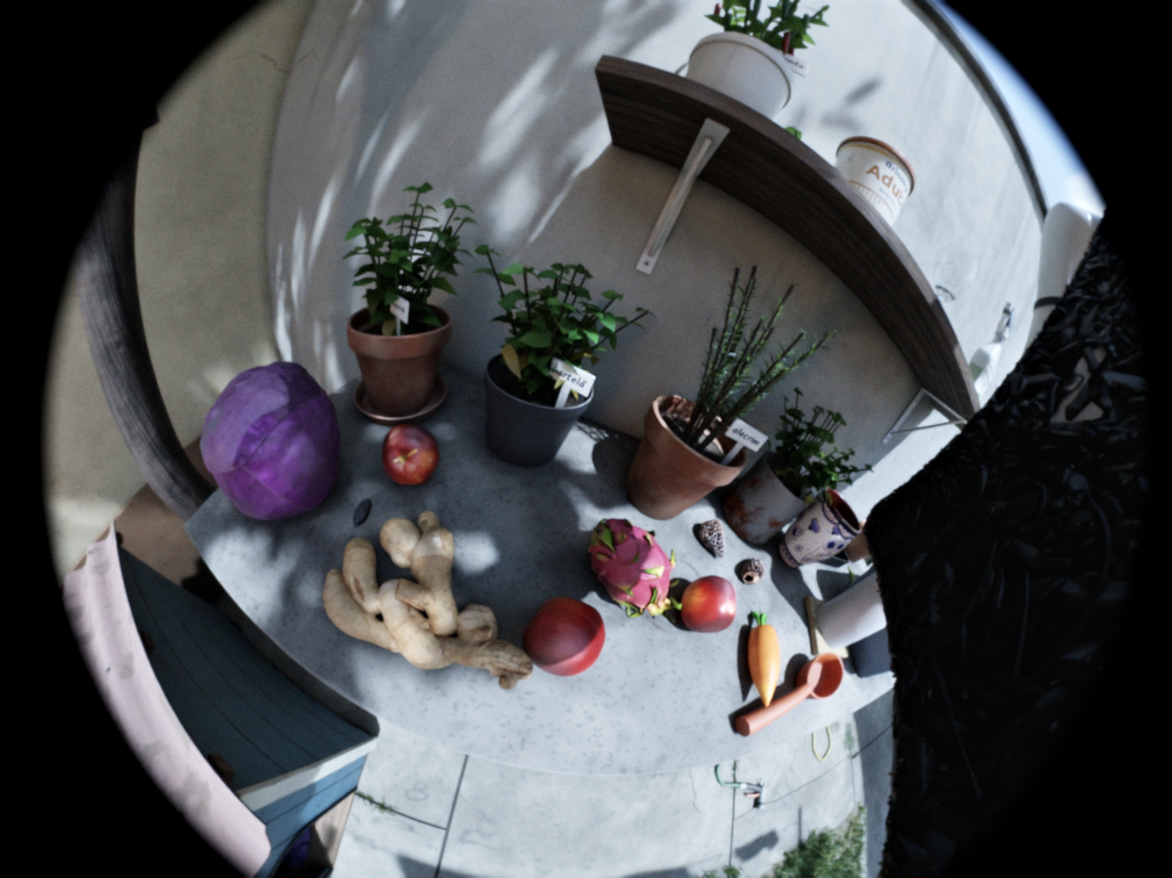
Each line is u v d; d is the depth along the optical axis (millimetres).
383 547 189
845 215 137
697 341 407
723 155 166
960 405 208
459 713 128
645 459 345
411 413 342
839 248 203
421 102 160
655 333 411
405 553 192
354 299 402
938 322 139
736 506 422
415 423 341
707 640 254
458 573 225
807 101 113
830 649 255
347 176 225
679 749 145
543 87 171
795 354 384
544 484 357
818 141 155
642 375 457
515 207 307
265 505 109
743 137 120
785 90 77
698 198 272
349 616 125
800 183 140
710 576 266
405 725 100
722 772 501
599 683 190
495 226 326
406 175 253
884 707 670
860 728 582
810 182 128
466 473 319
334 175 214
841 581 415
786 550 394
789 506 350
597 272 364
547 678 180
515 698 156
